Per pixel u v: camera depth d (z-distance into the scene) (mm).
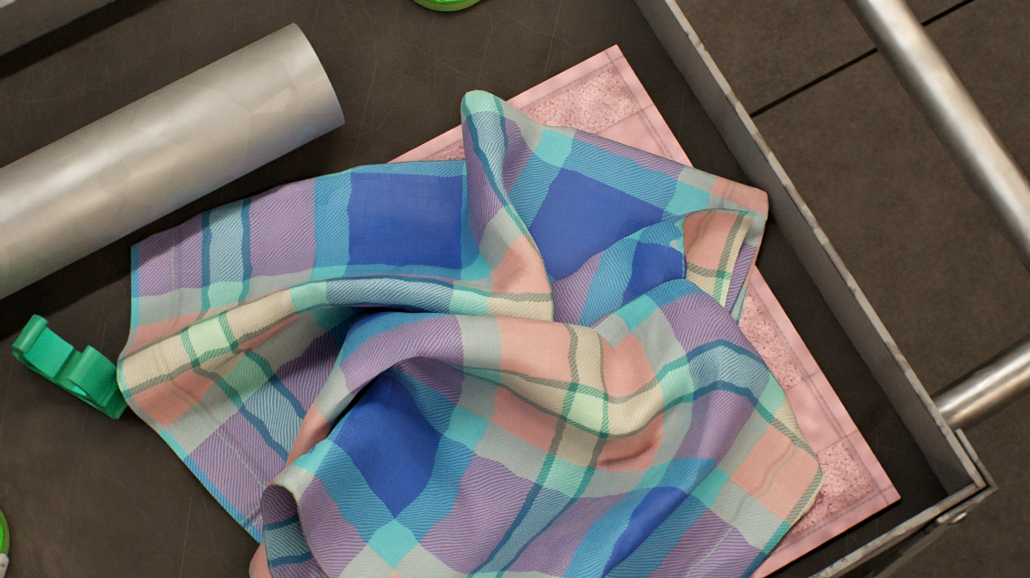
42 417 792
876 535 776
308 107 793
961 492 742
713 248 804
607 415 746
